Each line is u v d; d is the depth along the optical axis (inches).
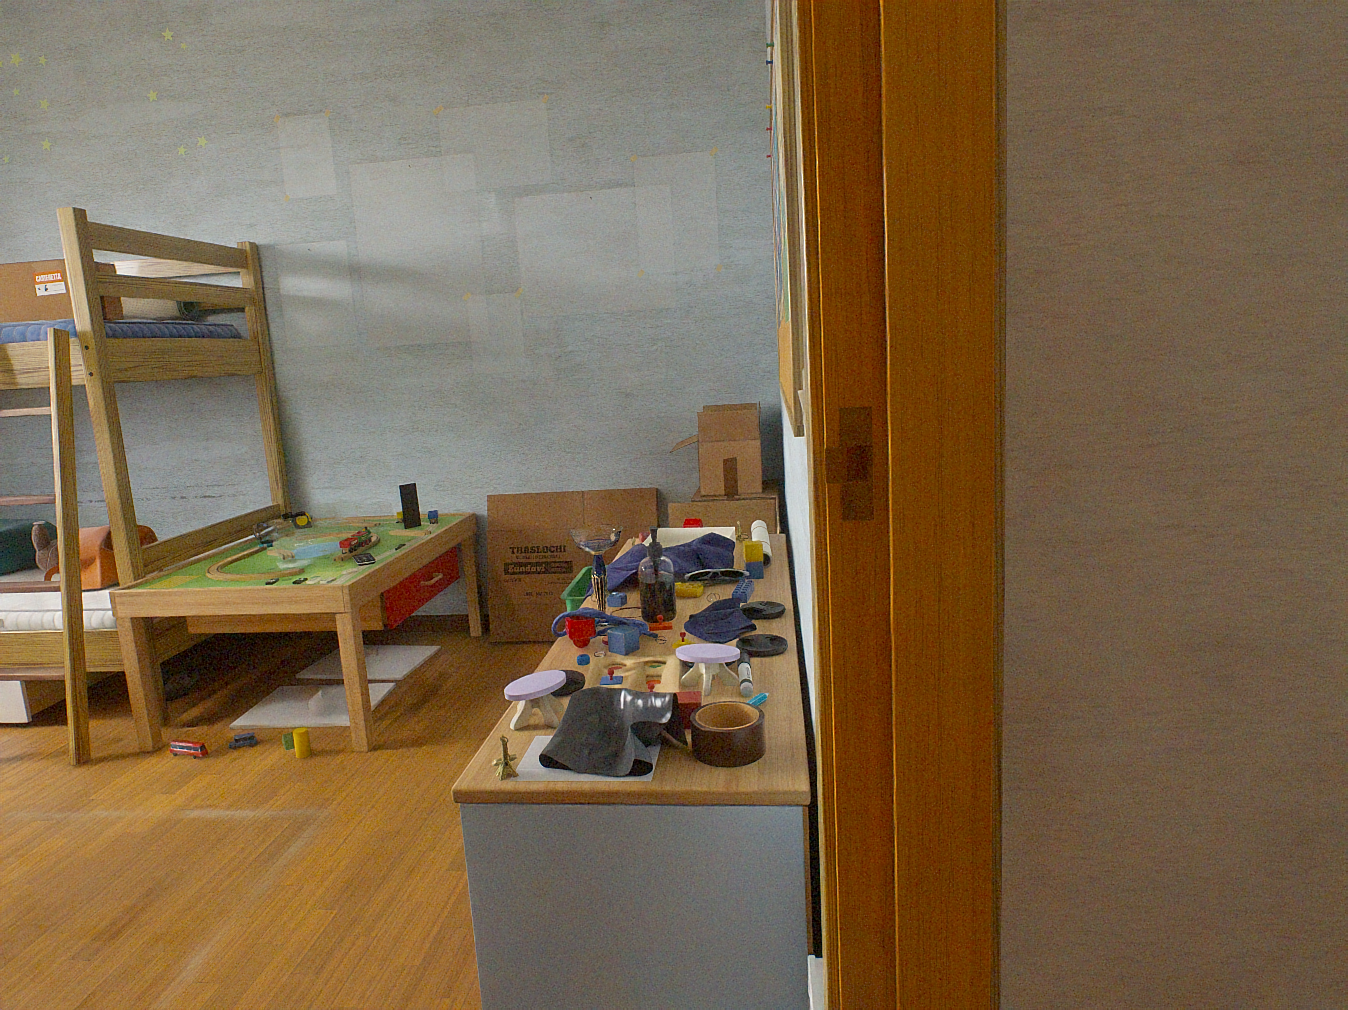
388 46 128.55
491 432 137.04
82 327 101.79
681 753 44.03
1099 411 26.41
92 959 66.66
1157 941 29.15
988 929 27.69
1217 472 26.31
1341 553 26.29
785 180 37.72
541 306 132.63
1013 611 27.79
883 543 26.40
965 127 23.67
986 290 24.34
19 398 145.75
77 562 101.83
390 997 60.90
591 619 59.82
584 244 130.24
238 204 135.44
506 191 130.23
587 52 125.41
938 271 24.40
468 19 126.55
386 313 135.68
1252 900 28.51
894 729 26.92
